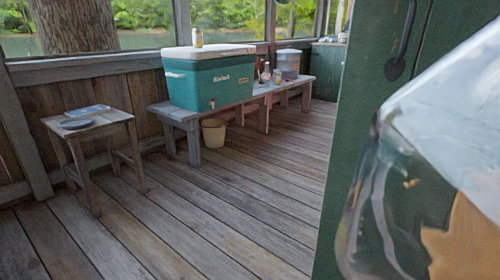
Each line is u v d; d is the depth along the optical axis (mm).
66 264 1117
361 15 593
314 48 3349
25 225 1338
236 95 1919
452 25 550
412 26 534
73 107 1578
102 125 1285
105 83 1681
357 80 651
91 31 2154
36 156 1444
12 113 1315
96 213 1378
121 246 1207
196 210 1439
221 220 1364
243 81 1929
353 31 611
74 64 1446
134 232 1288
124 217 1389
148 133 2027
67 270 1090
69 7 2008
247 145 2218
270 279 1046
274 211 1428
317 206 1466
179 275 1065
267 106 2339
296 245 1207
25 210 1448
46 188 1526
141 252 1174
